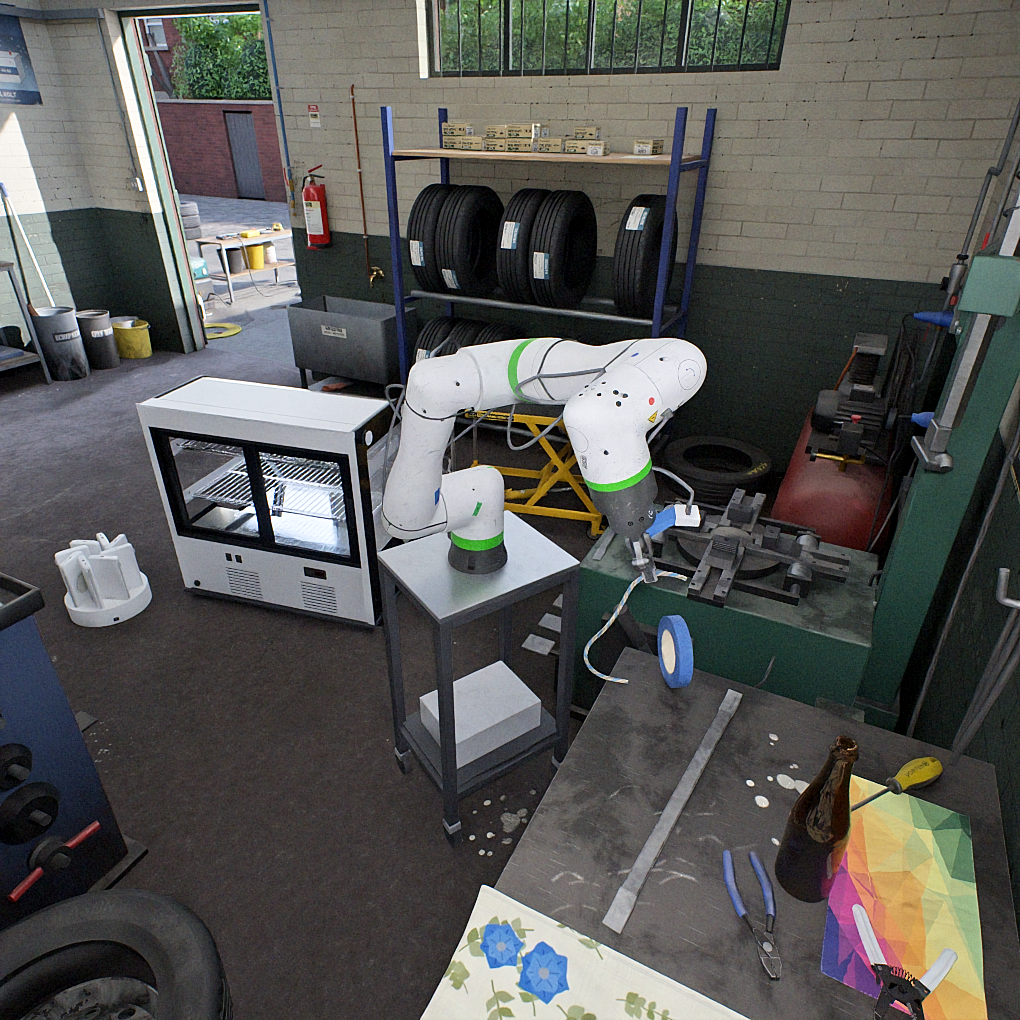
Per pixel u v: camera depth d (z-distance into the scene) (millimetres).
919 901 941
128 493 3828
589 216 3808
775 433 4046
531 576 1735
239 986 1676
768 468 3777
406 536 1606
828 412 2907
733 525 2191
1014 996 846
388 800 2122
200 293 7287
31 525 3524
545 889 947
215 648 2721
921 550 1839
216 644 2741
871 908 931
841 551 2217
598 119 3750
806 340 3756
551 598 3019
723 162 3571
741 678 2043
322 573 2718
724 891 948
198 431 2561
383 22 4049
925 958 879
